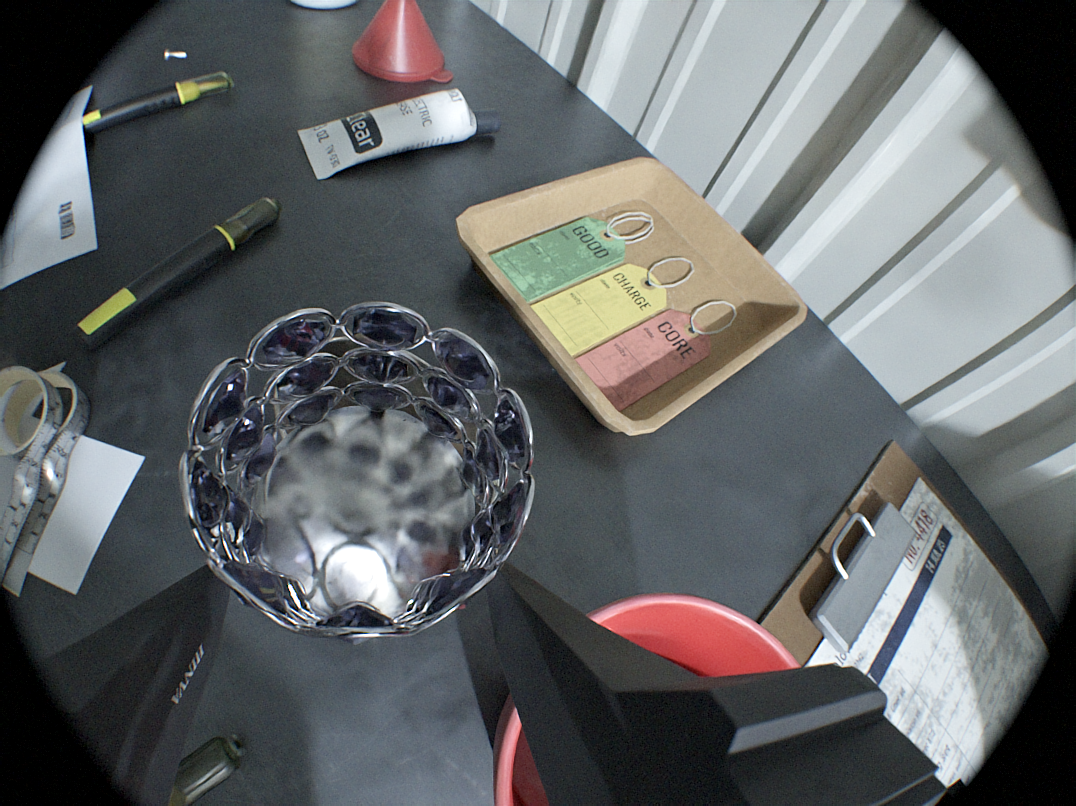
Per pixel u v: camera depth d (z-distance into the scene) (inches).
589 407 11.07
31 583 6.99
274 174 12.44
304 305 10.83
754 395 12.88
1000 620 11.38
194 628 3.31
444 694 8.06
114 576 7.51
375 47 14.99
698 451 11.61
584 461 10.74
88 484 7.99
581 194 13.74
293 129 13.42
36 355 8.73
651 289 13.45
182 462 3.23
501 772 4.61
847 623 9.89
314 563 5.39
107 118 11.50
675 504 10.80
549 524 9.89
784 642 9.79
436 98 13.38
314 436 5.87
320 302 10.97
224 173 12.07
